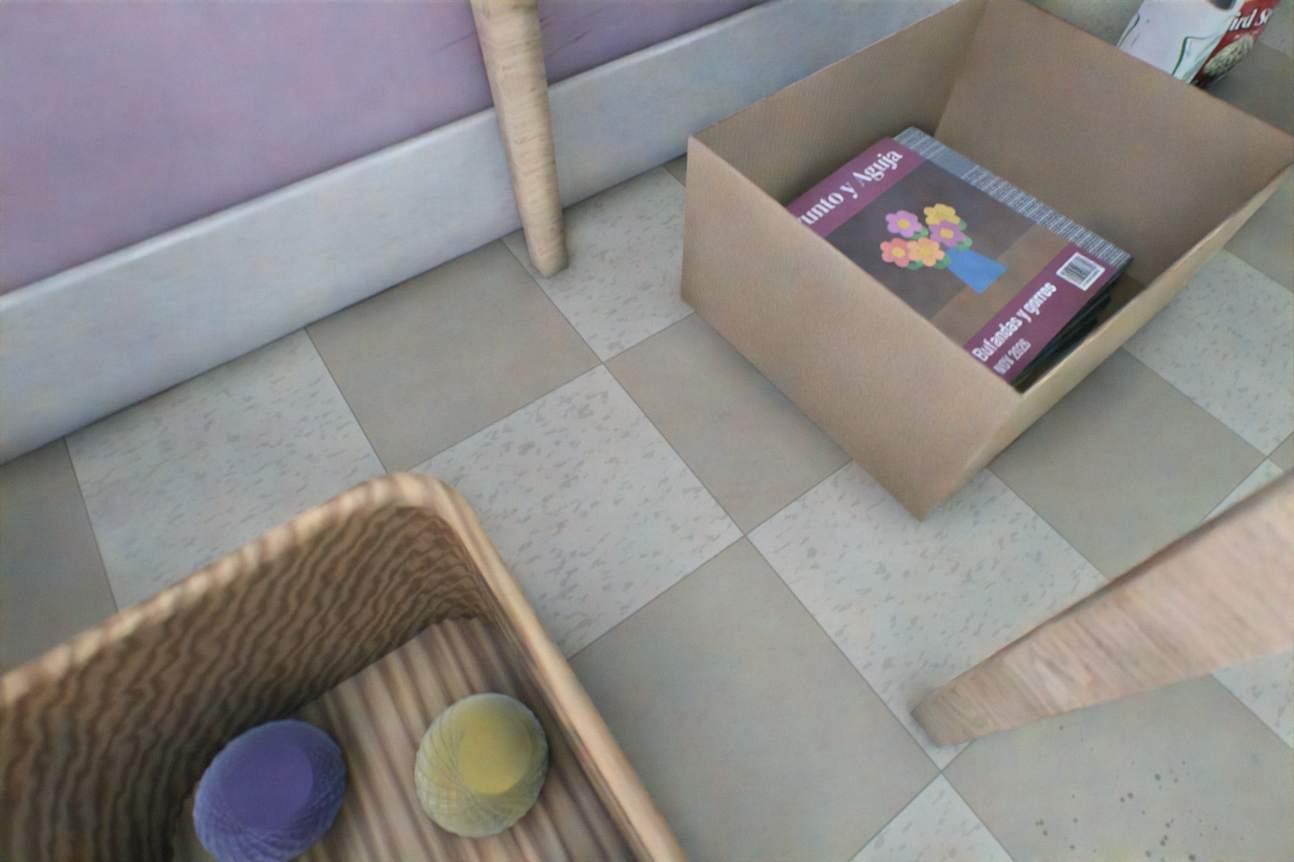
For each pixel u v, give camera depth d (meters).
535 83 0.578
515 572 0.582
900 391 0.538
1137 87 0.668
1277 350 0.727
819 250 0.525
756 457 0.646
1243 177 0.639
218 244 0.600
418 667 0.534
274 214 0.611
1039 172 0.792
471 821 0.428
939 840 0.486
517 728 0.452
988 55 0.766
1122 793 0.504
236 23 0.507
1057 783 0.506
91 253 0.557
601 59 0.717
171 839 0.471
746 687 0.537
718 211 0.604
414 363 0.695
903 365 0.519
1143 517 0.621
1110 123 0.705
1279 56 1.026
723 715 0.526
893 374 0.534
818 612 0.570
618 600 0.571
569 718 0.354
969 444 0.508
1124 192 0.730
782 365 0.657
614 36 0.707
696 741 0.516
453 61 0.624
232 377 0.682
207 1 0.487
